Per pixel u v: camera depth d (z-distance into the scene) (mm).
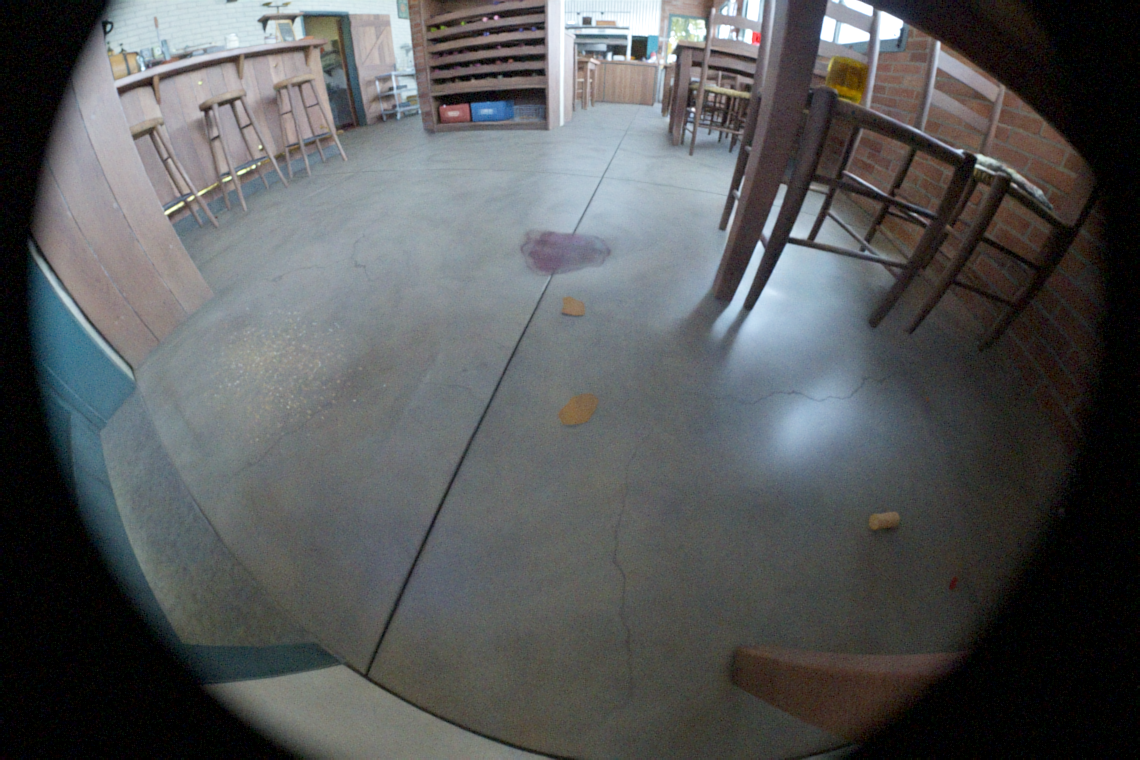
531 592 234
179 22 951
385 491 307
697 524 289
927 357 450
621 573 250
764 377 460
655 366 488
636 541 279
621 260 744
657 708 127
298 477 293
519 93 2407
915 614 115
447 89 2237
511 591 233
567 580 245
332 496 286
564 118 2659
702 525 287
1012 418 255
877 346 494
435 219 937
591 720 122
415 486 319
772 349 509
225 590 135
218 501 222
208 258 794
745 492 313
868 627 133
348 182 1392
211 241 930
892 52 843
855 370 451
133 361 328
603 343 529
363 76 3789
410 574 234
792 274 714
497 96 2461
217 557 162
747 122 672
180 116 839
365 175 1473
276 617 142
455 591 226
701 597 219
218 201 1286
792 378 453
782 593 203
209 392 359
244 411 351
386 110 4501
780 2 281
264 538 212
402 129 3088
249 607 135
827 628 153
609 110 4021
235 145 1301
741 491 315
